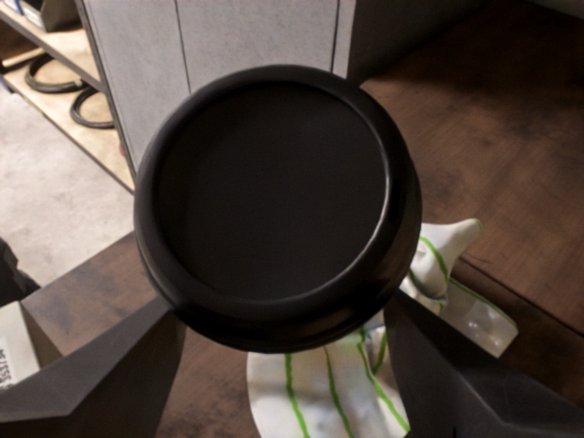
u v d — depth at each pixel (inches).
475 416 3.01
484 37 27.04
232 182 3.78
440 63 24.96
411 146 20.21
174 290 3.52
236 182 3.78
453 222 17.27
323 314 3.32
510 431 2.63
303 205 3.63
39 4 59.02
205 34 31.01
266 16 25.94
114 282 15.29
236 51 29.63
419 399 3.91
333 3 22.20
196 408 12.60
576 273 15.78
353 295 3.32
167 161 3.92
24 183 68.79
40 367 9.27
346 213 3.56
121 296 14.93
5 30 81.77
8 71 82.22
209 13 29.46
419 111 21.96
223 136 3.92
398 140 3.59
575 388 13.09
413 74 24.17
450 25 30.24
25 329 9.78
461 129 21.08
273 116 3.91
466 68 24.66
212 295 3.44
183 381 13.09
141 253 3.95
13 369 9.19
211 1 28.66
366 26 23.00
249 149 3.85
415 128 21.07
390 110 21.98
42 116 79.91
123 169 65.32
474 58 25.38
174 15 32.40
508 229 17.08
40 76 81.21
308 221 3.59
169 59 36.24
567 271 15.83
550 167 19.43
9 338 9.63
